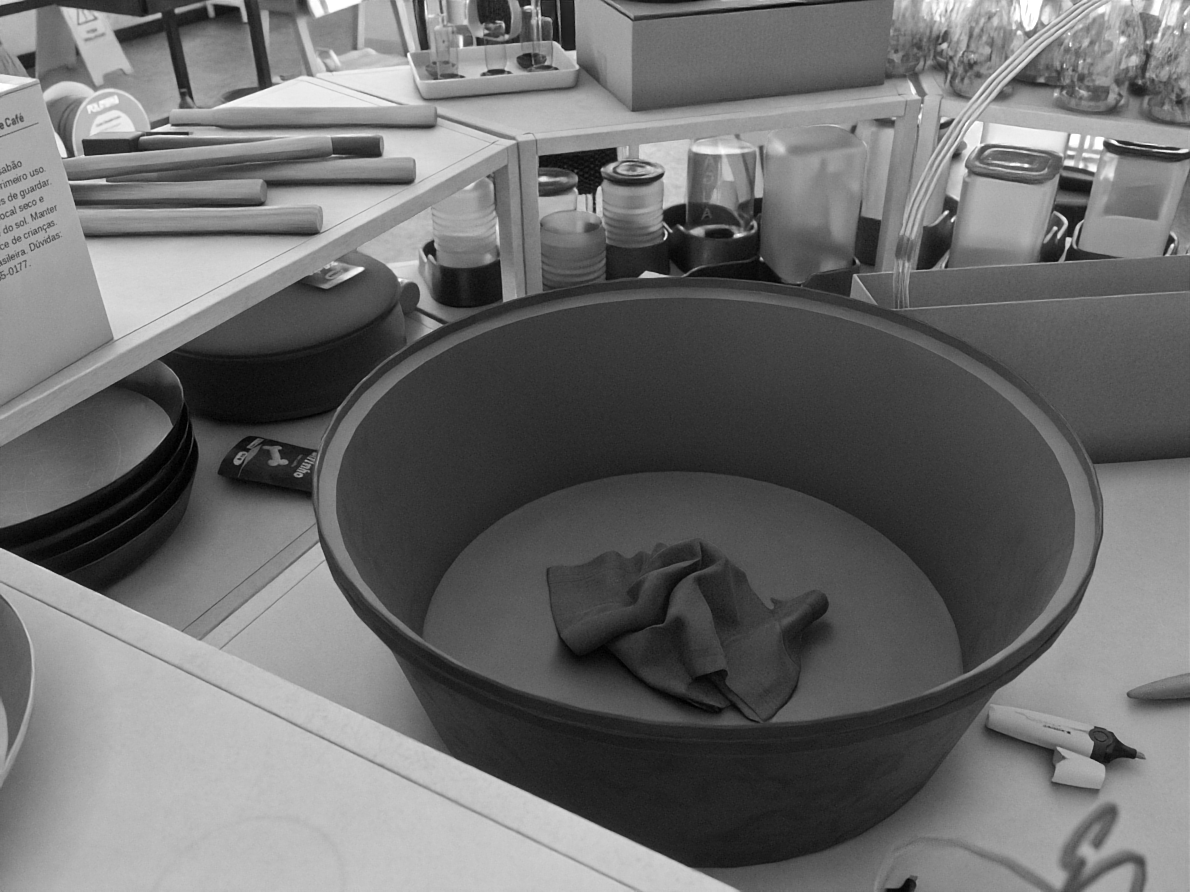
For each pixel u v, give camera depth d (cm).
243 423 154.5
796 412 107.4
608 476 112.1
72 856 54.6
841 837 75.8
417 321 180.1
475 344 101.1
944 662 89.8
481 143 147.1
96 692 63.9
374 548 86.5
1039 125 154.8
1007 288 112.4
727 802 67.3
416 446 96.4
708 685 87.7
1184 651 92.6
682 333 108.0
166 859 54.3
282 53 575.9
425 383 97.2
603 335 107.3
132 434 135.8
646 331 107.9
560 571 99.8
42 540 113.3
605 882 52.7
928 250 190.2
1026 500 85.7
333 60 423.2
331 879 53.2
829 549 102.3
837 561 100.8
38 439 136.5
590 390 108.7
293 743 60.4
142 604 122.7
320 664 93.3
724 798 66.8
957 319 104.4
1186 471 114.6
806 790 67.0
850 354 102.8
